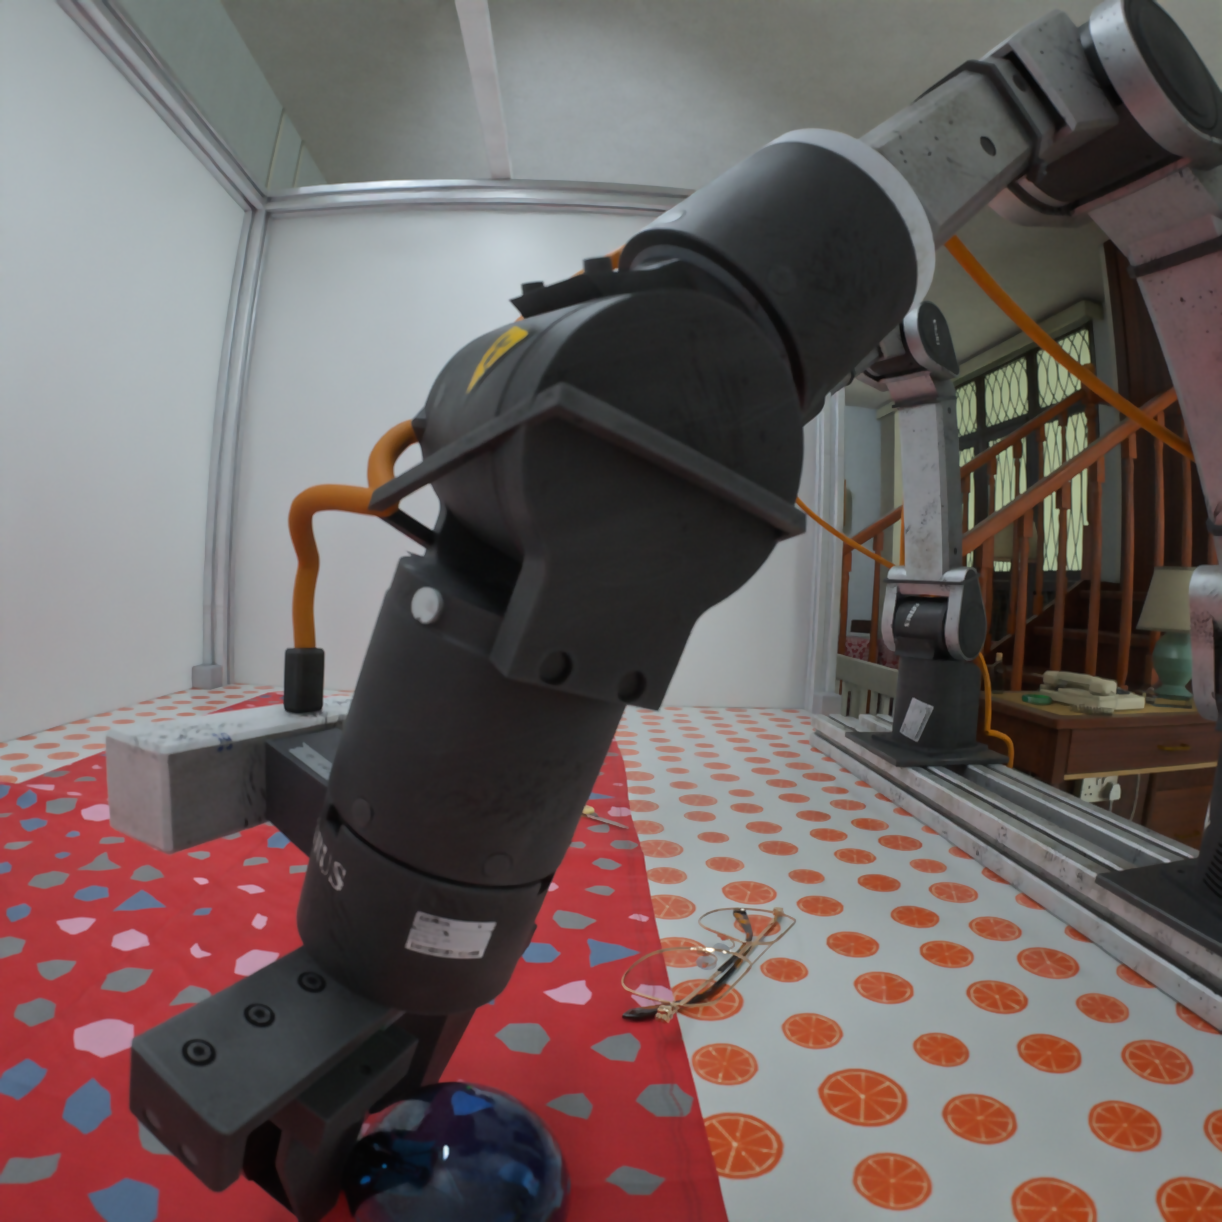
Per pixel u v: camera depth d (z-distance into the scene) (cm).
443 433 13.6
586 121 232.2
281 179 224.8
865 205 12.7
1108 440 165.1
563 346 9.7
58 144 53.3
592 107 222.9
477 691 12.0
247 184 92.3
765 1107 21.7
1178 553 232.9
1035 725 130.4
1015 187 21.3
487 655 11.9
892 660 302.4
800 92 203.5
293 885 38.0
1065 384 371.5
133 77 60.8
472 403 12.0
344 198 100.5
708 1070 24.1
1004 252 295.1
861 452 628.0
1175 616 141.3
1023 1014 26.0
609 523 10.9
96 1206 13.0
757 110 217.6
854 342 13.7
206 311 94.0
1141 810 173.2
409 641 12.4
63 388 64.1
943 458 60.0
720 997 26.7
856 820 55.6
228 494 102.4
